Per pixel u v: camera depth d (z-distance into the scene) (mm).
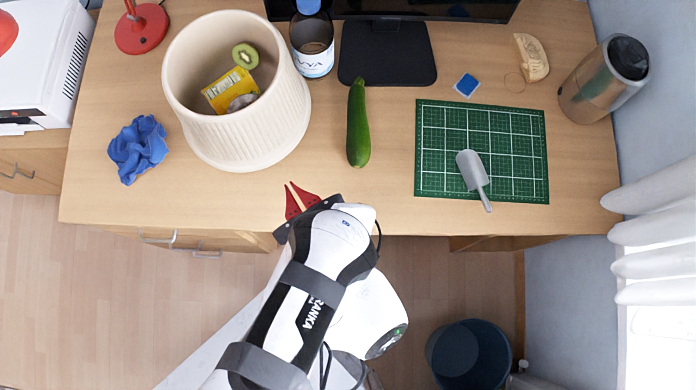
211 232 1075
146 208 930
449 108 987
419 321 1604
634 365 764
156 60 1008
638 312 713
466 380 1486
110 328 1572
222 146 810
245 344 350
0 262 1611
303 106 910
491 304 1620
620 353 793
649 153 869
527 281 1559
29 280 1600
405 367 1567
